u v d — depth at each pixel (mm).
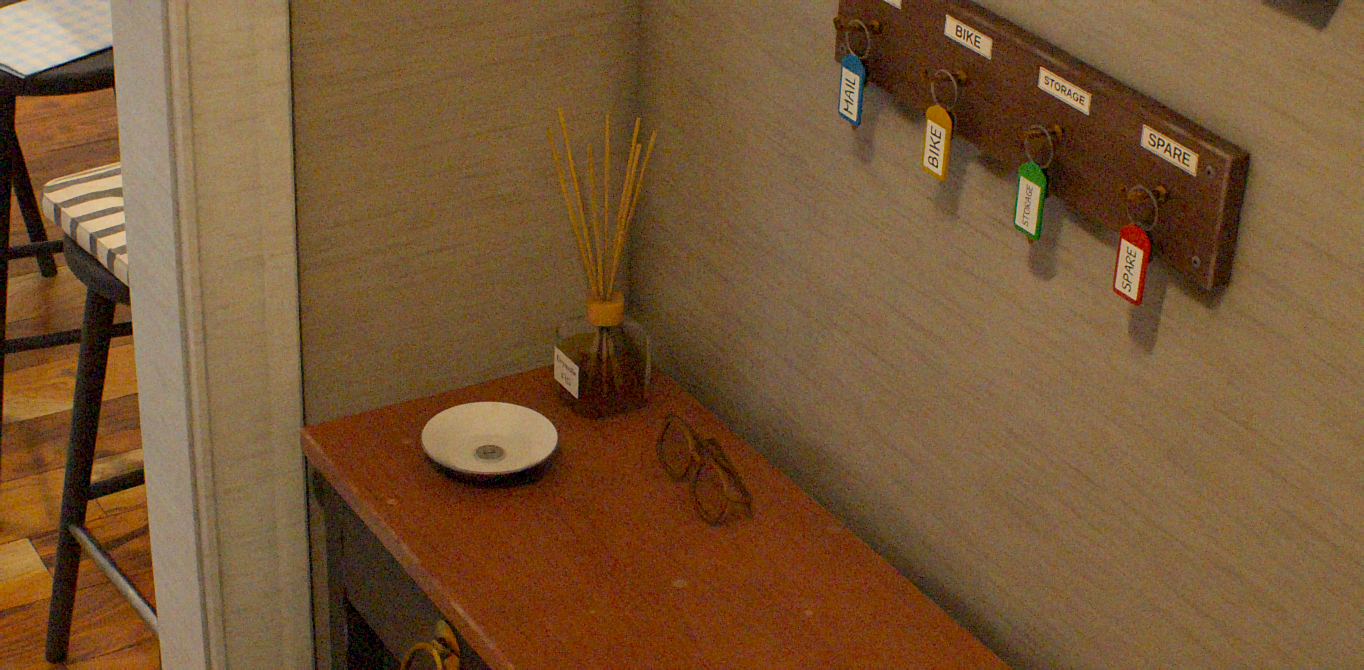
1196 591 1521
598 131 2015
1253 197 1394
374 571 1888
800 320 1871
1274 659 1467
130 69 1850
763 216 1885
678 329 2047
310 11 1821
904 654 1685
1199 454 1489
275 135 1833
